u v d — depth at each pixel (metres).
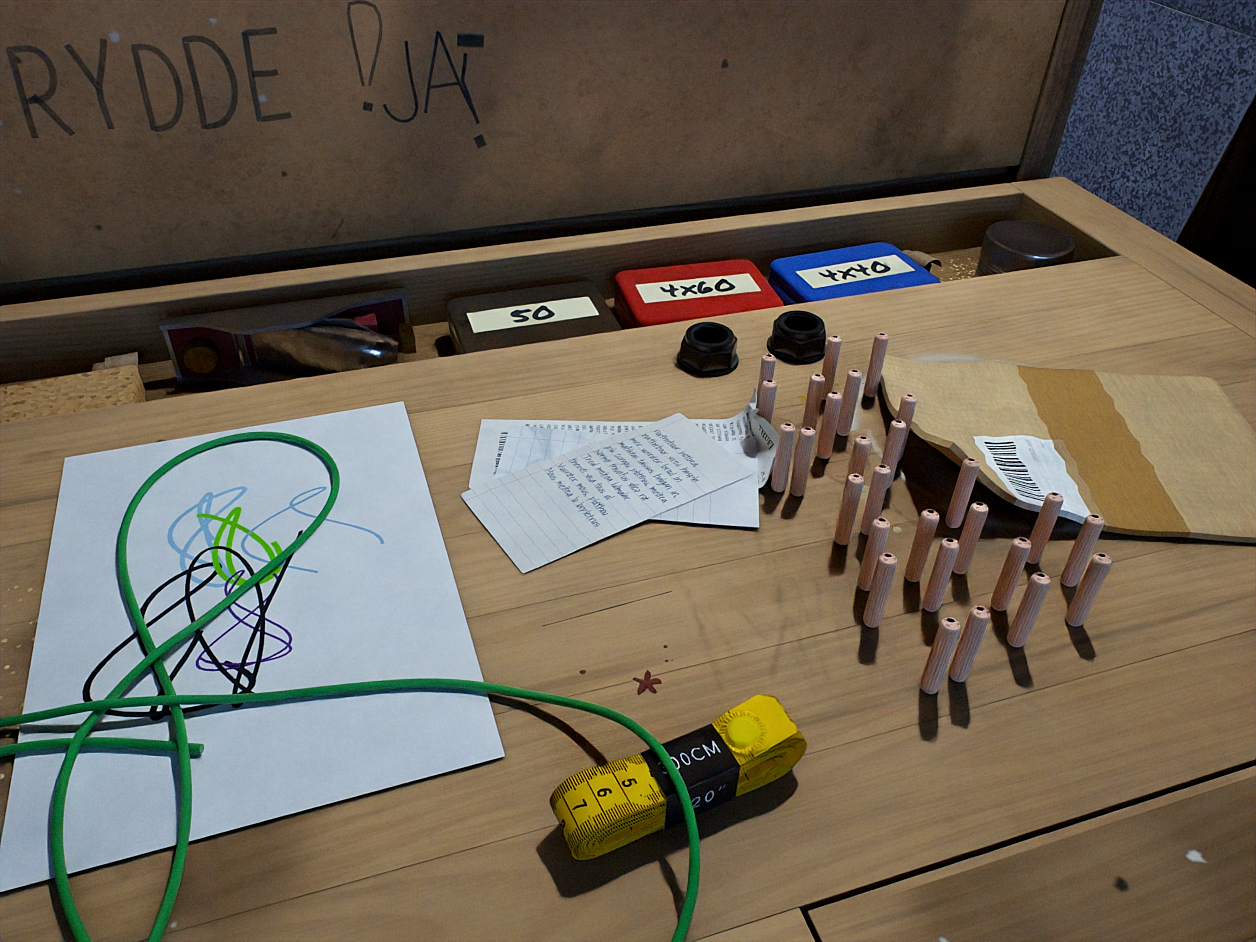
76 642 0.416
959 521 0.481
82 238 0.658
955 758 0.381
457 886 0.337
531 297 0.693
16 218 0.638
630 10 0.679
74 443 0.526
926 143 0.822
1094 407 0.563
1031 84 0.819
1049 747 0.386
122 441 0.528
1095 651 0.426
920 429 0.503
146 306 0.648
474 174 0.716
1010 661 0.420
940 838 0.355
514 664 0.413
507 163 0.719
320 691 0.394
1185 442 0.539
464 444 0.532
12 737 0.380
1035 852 0.351
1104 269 0.712
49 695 0.394
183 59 0.612
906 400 0.501
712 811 0.361
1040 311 0.661
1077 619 0.433
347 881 0.337
